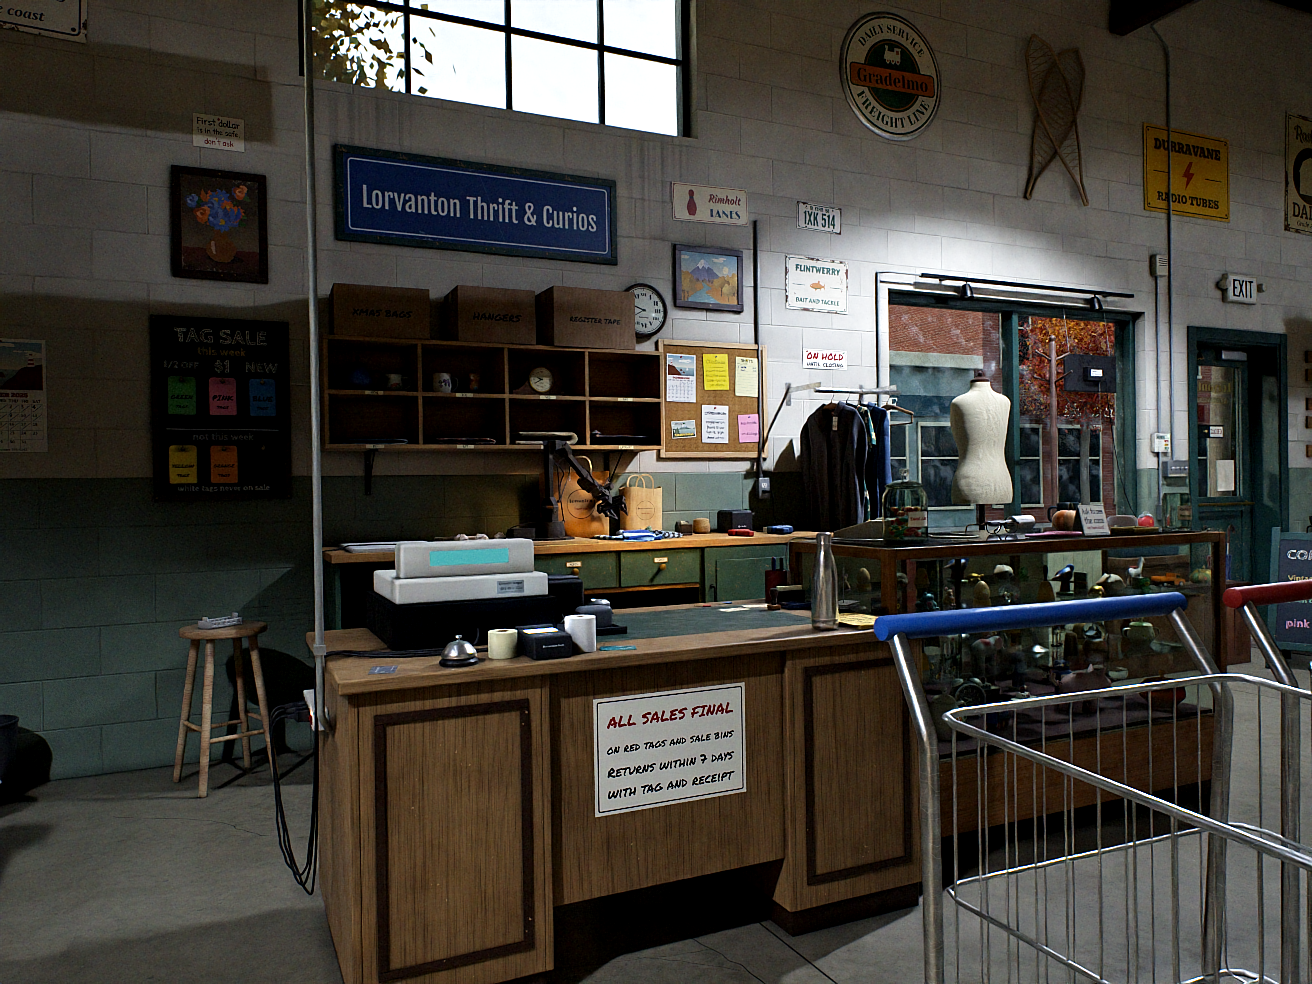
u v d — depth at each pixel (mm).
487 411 4526
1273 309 7044
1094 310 6212
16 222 3743
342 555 3679
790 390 5230
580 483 4370
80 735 3832
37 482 3771
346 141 4268
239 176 4064
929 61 5661
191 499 3986
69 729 3816
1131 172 6408
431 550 2322
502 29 4688
